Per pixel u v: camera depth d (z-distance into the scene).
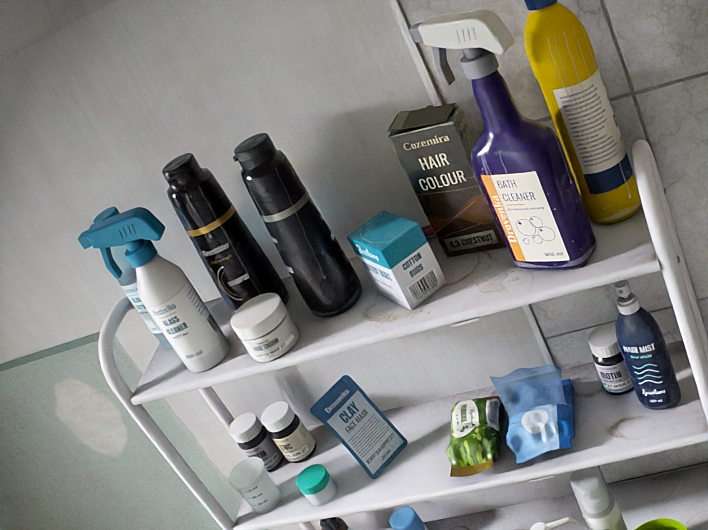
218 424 1.348
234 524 1.197
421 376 1.264
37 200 1.114
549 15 0.850
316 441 1.282
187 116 1.034
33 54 0.985
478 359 1.240
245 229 1.037
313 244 0.976
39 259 1.174
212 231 1.005
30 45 0.977
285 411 1.220
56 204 1.117
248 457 1.245
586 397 1.159
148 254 0.961
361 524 1.471
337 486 1.188
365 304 1.026
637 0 0.918
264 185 0.931
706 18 0.925
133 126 1.044
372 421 1.179
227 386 1.298
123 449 1.399
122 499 1.480
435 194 0.983
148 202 1.110
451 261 1.034
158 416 1.345
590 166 0.935
